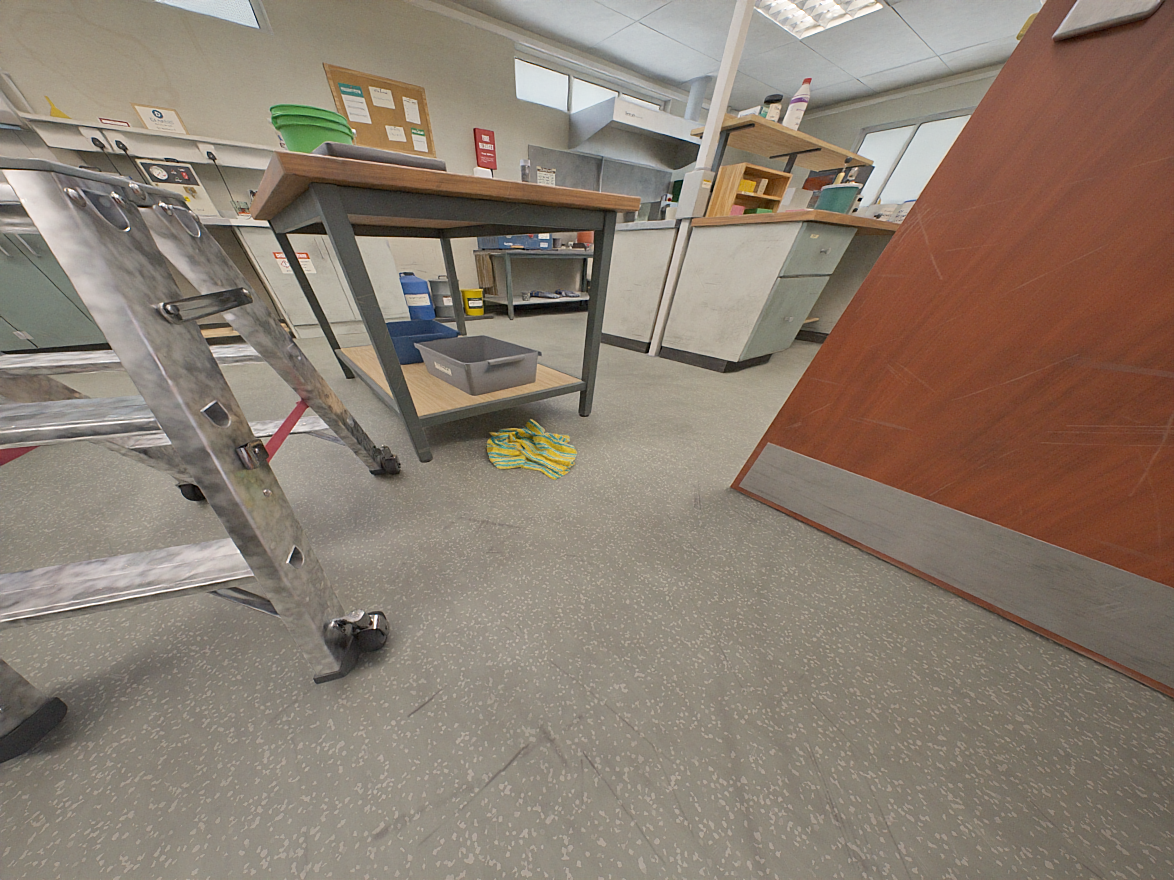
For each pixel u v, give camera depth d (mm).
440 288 3125
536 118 2970
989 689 529
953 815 409
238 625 606
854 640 594
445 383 1247
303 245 2268
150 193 349
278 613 433
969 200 453
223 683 524
